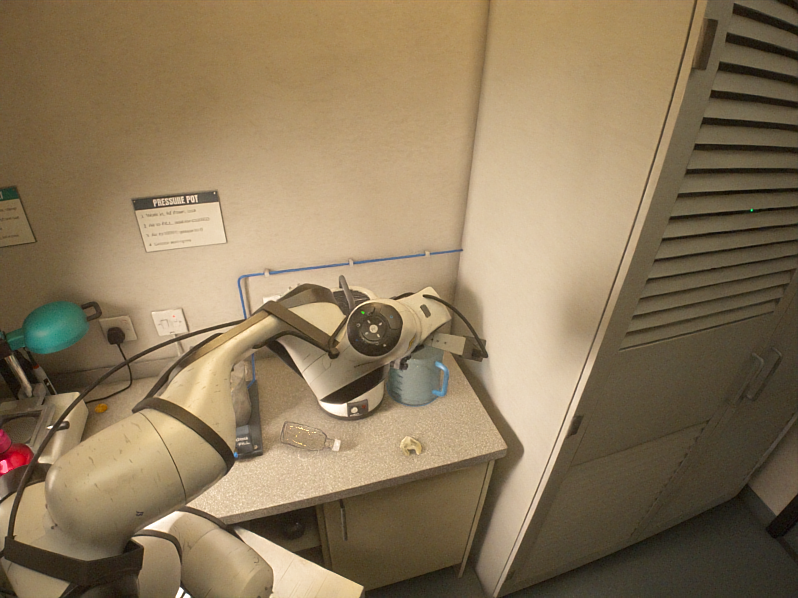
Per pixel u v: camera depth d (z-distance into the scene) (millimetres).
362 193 1248
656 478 1415
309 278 1348
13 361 1016
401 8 1015
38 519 380
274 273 1284
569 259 930
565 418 1030
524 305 1128
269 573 658
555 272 984
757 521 1893
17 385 1103
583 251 884
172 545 588
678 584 1676
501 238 1192
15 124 888
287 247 1270
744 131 696
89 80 897
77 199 1024
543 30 886
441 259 1458
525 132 1014
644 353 946
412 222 1348
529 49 944
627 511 1498
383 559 1426
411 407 1295
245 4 916
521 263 1114
